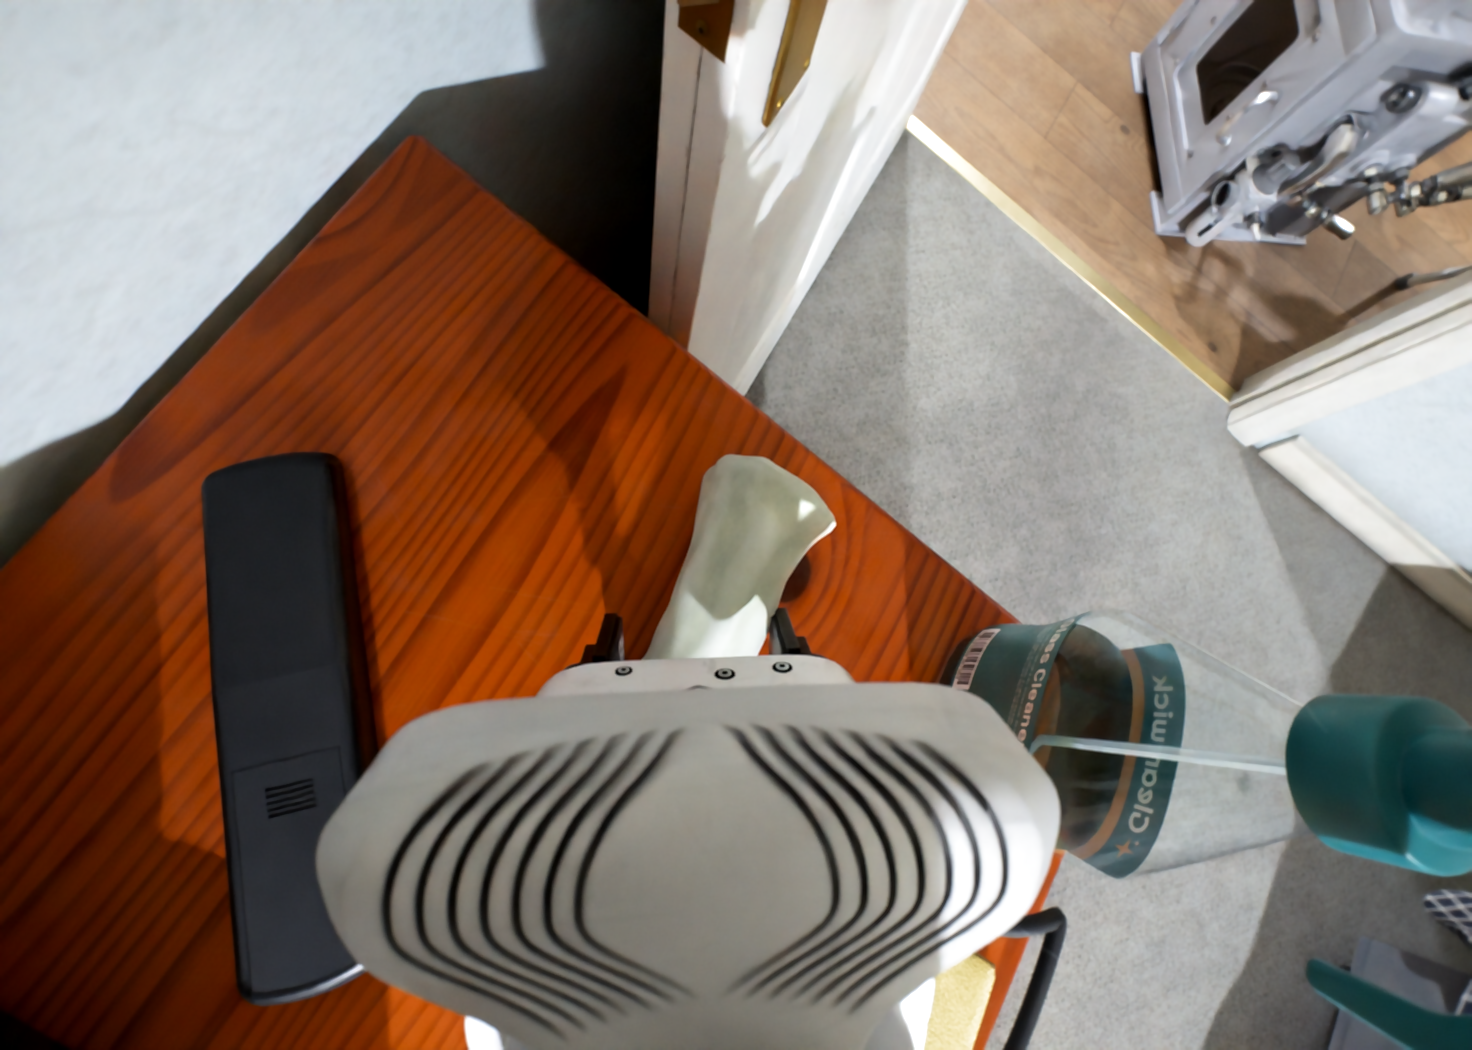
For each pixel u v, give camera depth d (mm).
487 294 308
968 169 1462
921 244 1407
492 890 70
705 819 72
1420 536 1417
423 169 312
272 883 235
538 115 439
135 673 256
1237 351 1528
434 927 71
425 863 71
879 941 79
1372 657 1458
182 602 263
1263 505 1470
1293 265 1606
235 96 257
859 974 80
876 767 76
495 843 70
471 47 352
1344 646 1448
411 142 313
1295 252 1615
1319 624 1445
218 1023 243
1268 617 1422
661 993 79
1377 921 1349
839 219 1098
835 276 1353
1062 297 1457
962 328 1392
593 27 439
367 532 281
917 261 1398
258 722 241
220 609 246
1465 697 1488
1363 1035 1186
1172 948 1254
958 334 1388
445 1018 257
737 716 82
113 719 252
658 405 316
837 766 75
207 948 246
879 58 576
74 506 262
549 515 297
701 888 73
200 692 259
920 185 1432
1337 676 1431
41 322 241
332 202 326
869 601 320
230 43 245
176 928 245
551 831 70
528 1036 78
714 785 73
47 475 275
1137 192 1549
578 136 499
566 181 521
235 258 296
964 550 1307
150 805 250
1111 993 1216
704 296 409
